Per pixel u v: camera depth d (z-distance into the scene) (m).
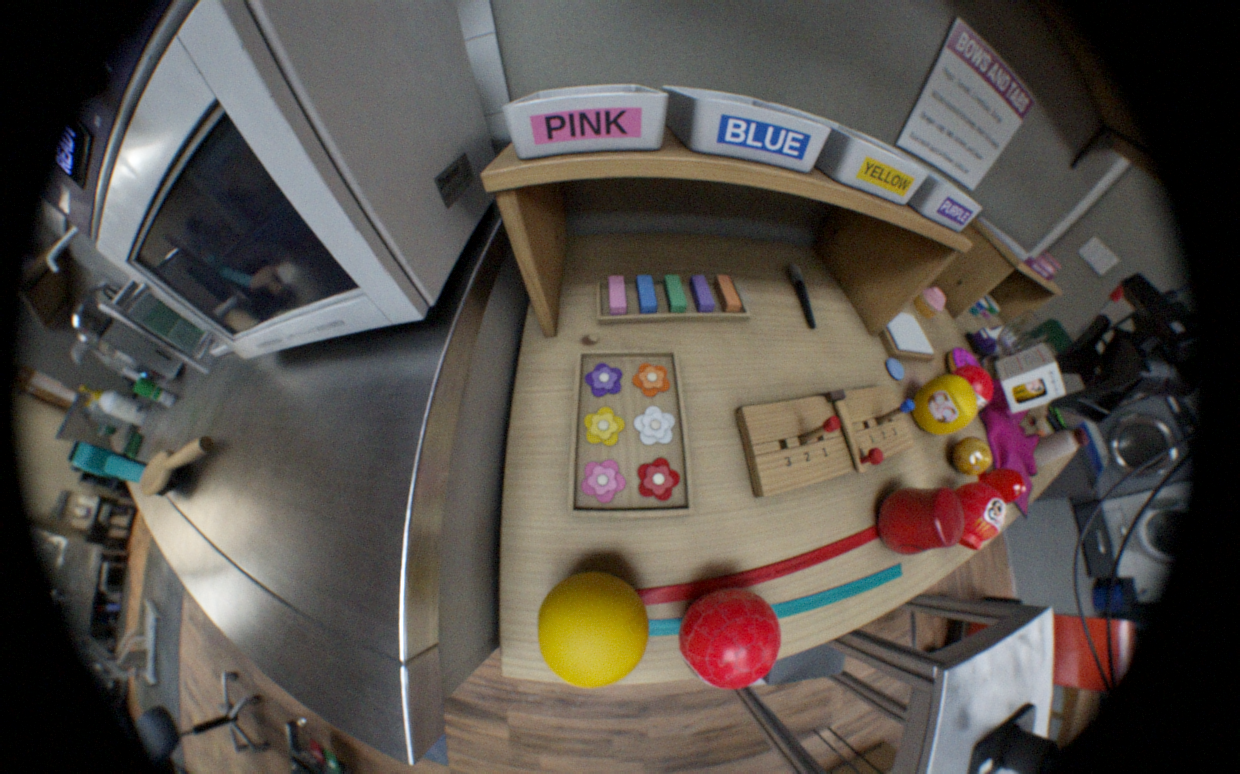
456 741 0.432
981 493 0.127
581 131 0.126
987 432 0.202
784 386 0.274
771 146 0.124
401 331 0.179
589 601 0.129
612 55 0.184
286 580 0.084
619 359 0.293
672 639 0.164
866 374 0.275
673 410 0.262
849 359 0.288
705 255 0.389
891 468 0.213
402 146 0.103
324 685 0.056
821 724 0.392
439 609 0.117
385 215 0.105
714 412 0.264
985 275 0.234
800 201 0.339
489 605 0.177
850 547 0.181
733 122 0.116
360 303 0.133
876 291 0.282
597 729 0.501
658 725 0.501
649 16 0.142
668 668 0.151
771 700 0.497
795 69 0.166
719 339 0.307
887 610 0.140
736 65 0.180
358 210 0.088
